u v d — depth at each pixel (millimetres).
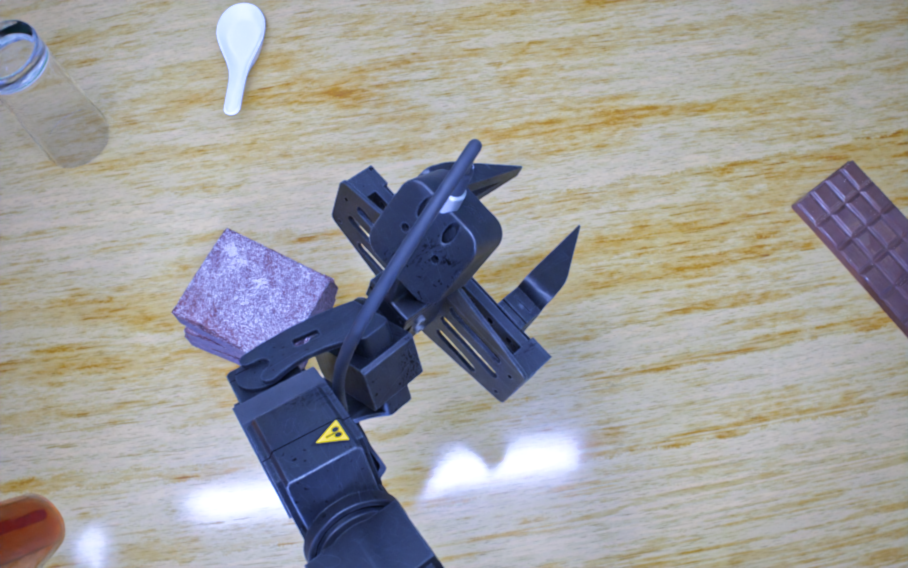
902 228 676
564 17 760
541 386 643
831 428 628
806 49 746
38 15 773
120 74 746
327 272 677
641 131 718
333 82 739
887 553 594
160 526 609
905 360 645
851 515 605
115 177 710
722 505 610
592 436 629
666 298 666
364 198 456
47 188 708
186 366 652
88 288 675
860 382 640
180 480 621
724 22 757
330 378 444
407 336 421
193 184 706
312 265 679
